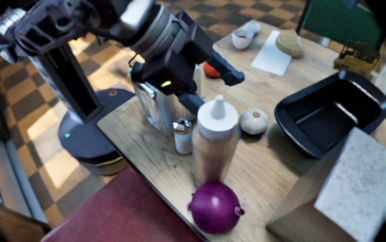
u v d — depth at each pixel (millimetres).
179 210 312
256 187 329
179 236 539
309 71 513
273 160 358
